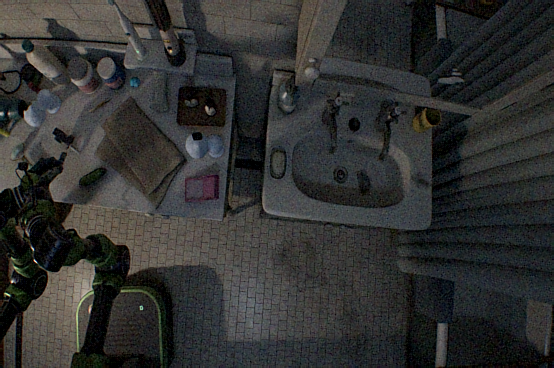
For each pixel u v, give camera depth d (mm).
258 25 824
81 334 1452
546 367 1341
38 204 710
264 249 1857
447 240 1215
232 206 1868
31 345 1636
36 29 872
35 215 683
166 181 999
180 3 759
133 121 1008
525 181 844
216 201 1014
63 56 985
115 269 949
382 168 1240
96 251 835
